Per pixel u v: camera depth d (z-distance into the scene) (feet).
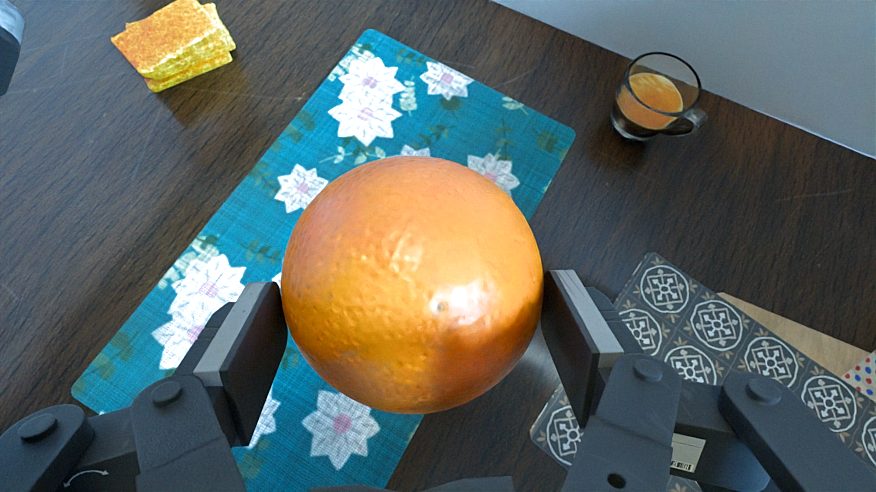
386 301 0.323
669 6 1.355
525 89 1.499
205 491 0.207
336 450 1.108
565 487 0.205
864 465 0.232
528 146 1.420
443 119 1.437
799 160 1.463
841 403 1.204
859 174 1.457
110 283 1.219
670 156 1.443
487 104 1.464
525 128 1.442
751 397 0.271
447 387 0.352
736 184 1.422
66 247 1.245
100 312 1.193
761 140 1.481
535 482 1.114
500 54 1.541
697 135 1.474
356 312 0.330
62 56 1.445
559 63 1.542
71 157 1.333
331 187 0.401
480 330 0.335
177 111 1.403
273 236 1.279
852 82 1.309
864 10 1.151
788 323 1.275
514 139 1.426
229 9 1.543
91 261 1.236
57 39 1.465
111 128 1.371
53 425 0.258
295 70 1.476
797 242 1.366
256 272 1.243
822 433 0.249
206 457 0.223
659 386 0.280
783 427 0.252
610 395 0.274
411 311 0.322
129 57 1.294
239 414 0.323
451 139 1.414
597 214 1.362
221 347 0.325
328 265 0.344
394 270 0.324
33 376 1.134
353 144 1.390
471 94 1.474
